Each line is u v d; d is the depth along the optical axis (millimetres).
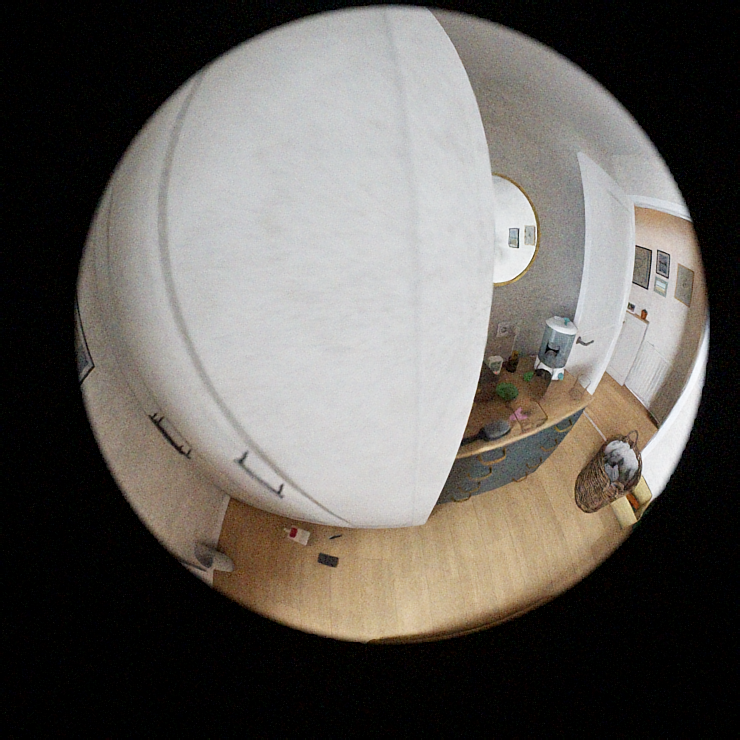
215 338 189
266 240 152
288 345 199
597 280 624
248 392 228
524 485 864
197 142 74
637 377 985
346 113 104
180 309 167
